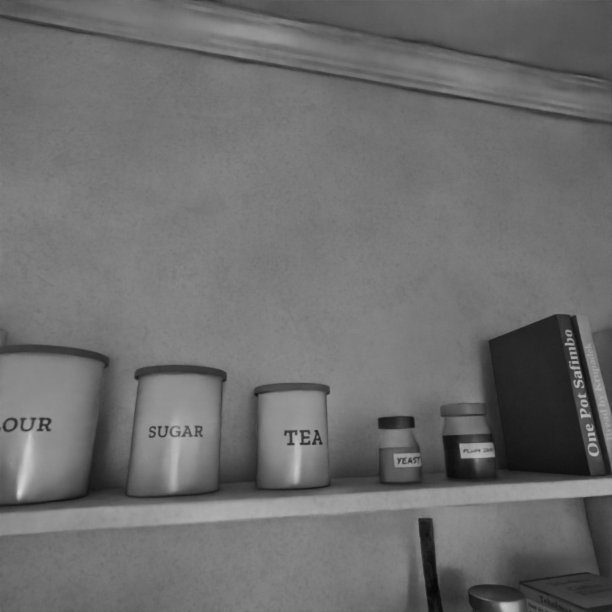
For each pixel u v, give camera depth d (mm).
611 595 577
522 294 891
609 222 1019
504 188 976
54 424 471
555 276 927
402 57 981
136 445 499
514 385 716
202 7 871
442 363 797
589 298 929
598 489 522
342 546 657
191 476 487
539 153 1040
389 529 681
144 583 585
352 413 728
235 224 791
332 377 740
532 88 1062
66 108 788
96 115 798
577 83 1077
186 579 598
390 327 796
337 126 921
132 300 704
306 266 797
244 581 613
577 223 993
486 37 966
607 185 1059
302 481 514
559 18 929
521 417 696
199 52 897
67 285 688
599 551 736
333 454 699
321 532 657
